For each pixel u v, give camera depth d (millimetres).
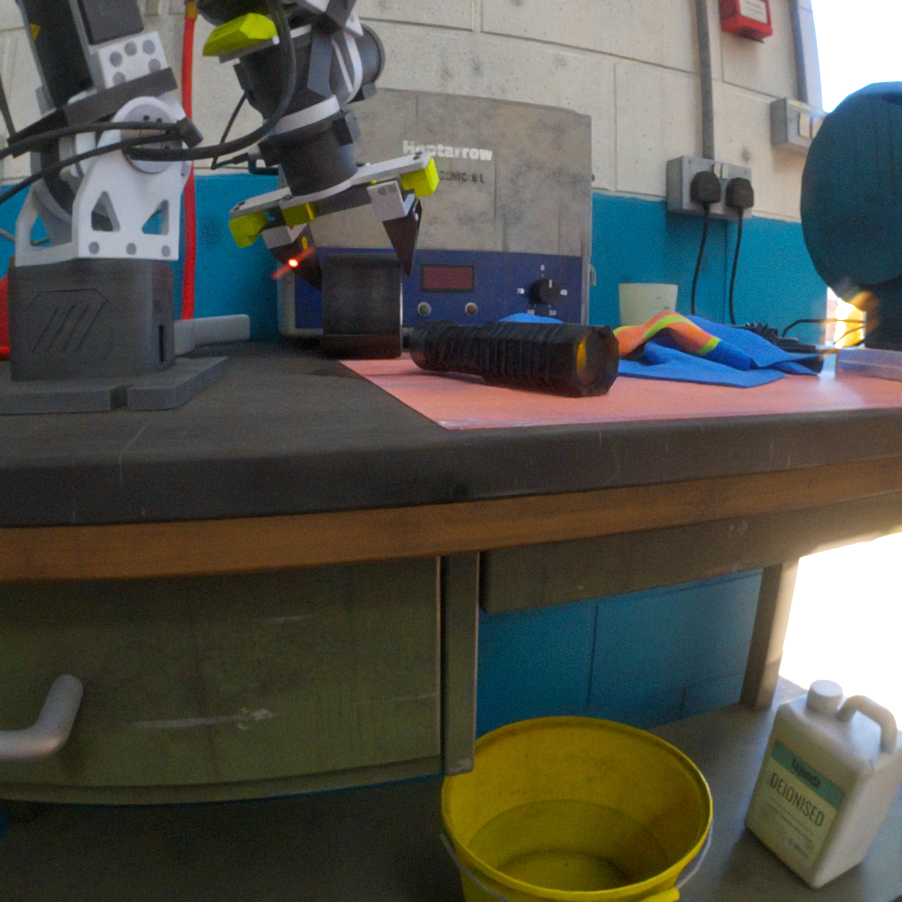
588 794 754
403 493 201
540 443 212
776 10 1007
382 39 830
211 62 769
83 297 285
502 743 737
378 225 623
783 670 1603
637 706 1166
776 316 1106
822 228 566
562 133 661
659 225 1003
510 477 211
